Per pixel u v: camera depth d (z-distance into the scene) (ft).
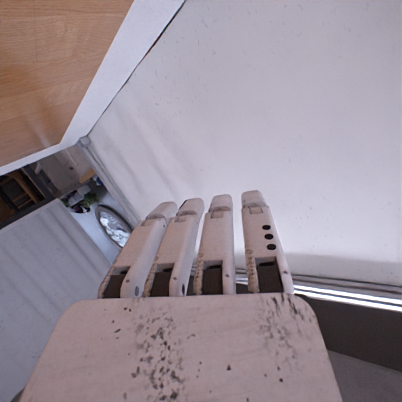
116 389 0.179
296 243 1.640
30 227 4.708
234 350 0.180
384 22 0.822
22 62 0.915
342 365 5.283
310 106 1.098
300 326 0.182
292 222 1.557
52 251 4.879
